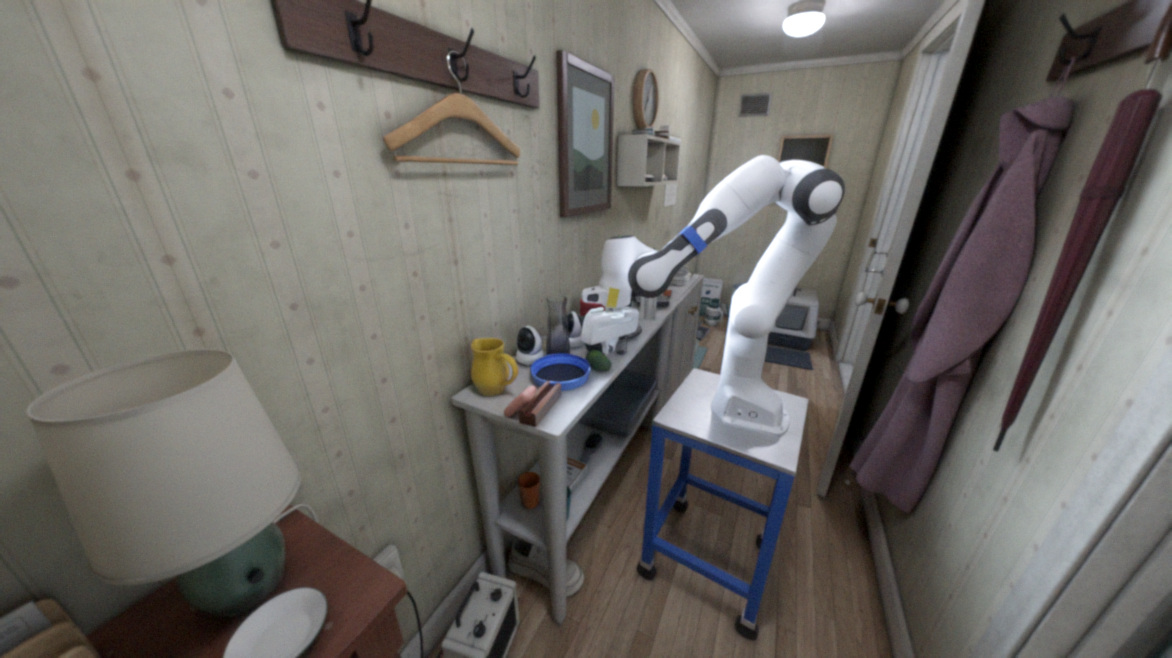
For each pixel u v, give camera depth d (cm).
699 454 199.6
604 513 165.0
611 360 125.6
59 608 46.3
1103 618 63.3
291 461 55.2
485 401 103.0
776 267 94.9
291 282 66.8
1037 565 69.7
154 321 52.7
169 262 53.0
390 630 59.0
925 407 115.5
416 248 88.4
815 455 199.4
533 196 124.8
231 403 45.4
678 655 116.8
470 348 110.7
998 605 79.8
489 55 95.3
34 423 36.7
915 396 115.4
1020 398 79.6
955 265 98.7
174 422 40.4
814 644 119.8
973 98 141.7
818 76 297.2
